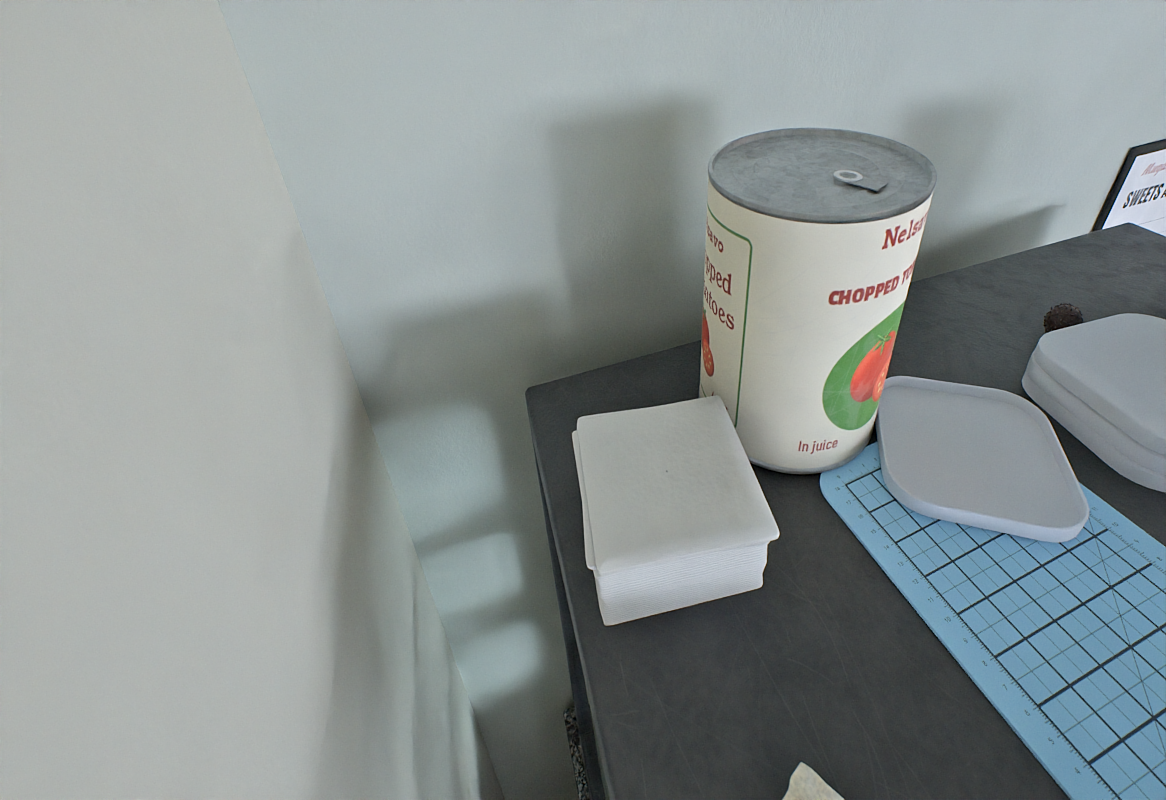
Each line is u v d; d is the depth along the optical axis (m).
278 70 0.399
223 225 0.318
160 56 0.285
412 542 0.666
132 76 0.257
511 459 0.650
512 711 0.926
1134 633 0.318
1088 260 0.609
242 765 0.244
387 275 0.498
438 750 0.607
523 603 0.790
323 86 0.412
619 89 0.477
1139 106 0.668
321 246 0.468
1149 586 0.337
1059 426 0.438
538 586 0.781
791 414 0.392
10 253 0.174
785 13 0.487
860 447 0.425
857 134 0.415
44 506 0.169
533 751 1.016
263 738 0.264
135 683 0.192
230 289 0.312
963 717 0.294
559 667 0.901
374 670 0.441
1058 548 0.359
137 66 0.262
